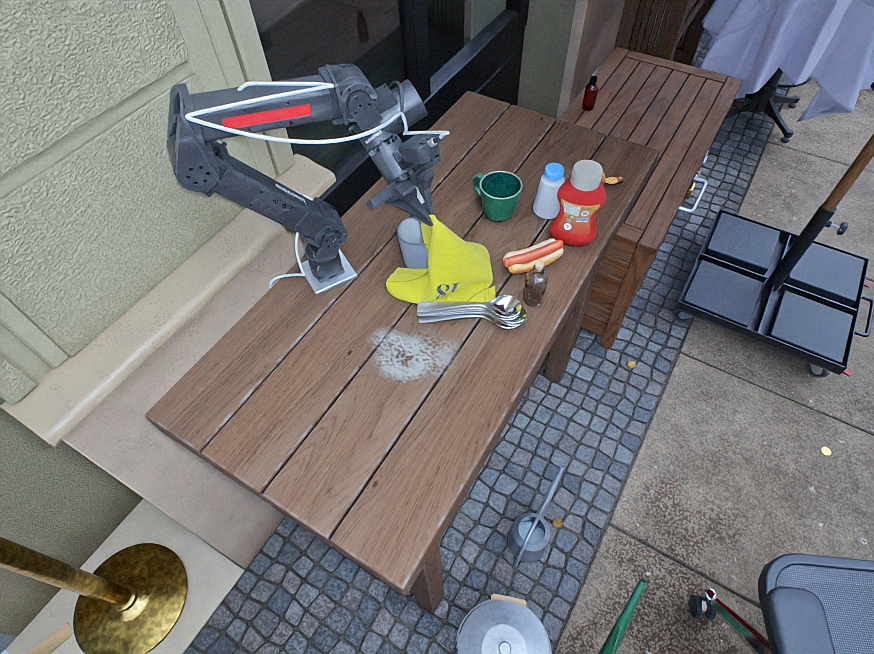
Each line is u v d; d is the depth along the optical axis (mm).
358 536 792
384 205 1200
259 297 1161
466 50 2108
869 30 2193
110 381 856
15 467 1316
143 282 921
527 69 2547
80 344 865
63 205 752
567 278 1066
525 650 1306
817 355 1849
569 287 1052
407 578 758
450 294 1043
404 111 856
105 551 1674
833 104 2481
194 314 1016
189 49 828
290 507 819
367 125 836
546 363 1928
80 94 712
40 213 730
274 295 1059
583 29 2295
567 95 2536
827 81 2389
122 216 836
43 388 833
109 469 991
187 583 1604
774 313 1981
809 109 2562
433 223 936
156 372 993
